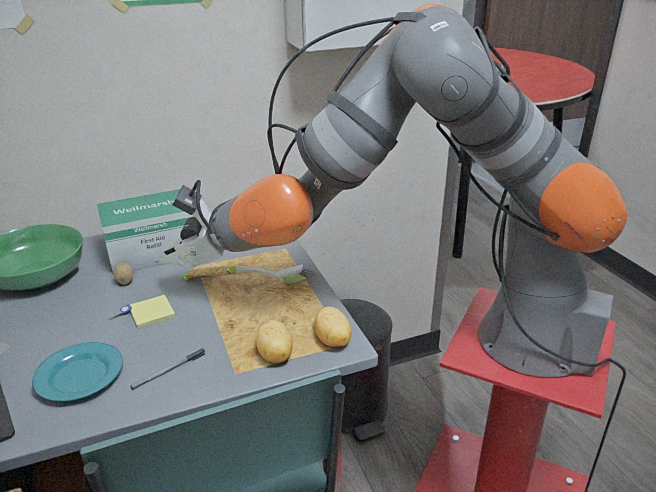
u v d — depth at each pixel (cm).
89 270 132.4
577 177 98.3
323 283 127.0
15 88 125.3
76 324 114.9
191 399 96.8
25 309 119.4
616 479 168.2
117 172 142.1
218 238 108.7
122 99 134.5
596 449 177.7
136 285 126.9
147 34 130.0
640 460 174.0
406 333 207.9
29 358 106.1
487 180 356.8
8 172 132.8
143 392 98.3
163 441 87.3
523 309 117.9
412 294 199.7
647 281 248.2
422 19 85.6
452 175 181.3
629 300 245.8
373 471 171.3
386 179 172.9
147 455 88.1
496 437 140.5
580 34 361.5
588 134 262.4
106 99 133.2
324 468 126.2
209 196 154.2
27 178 135.0
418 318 206.5
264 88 145.9
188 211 107.3
